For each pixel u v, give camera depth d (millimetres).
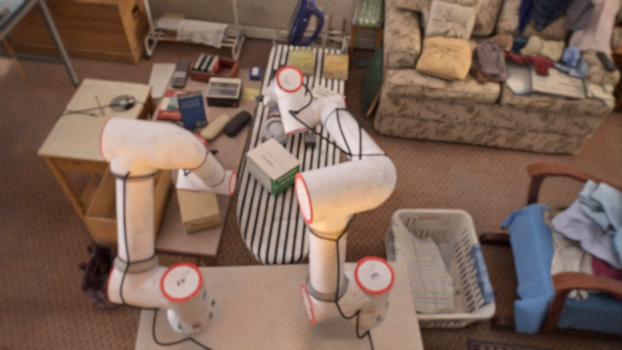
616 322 2108
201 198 1717
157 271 1323
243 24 3624
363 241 2567
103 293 2111
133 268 1275
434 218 2683
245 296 1505
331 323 1462
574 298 1963
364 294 1319
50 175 2753
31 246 2456
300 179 1034
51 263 2400
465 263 2380
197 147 1205
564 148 2987
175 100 2139
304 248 1636
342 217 1048
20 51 3433
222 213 1781
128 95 2163
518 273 2272
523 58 2690
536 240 2196
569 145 2964
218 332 1428
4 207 2599
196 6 3542
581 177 2152
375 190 1032
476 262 2258
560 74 2707
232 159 1951
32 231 2512
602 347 2250
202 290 1313
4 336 2157
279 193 1776
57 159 1972
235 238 2543
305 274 1563
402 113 2900
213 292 1508
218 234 1723
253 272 1559
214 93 2106
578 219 2071
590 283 1787
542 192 2837
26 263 2393
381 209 2706
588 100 2667
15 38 3359
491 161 2977
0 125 2986
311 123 1376
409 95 2764
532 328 2129
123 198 1185
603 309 2026
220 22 3630
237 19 3595
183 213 1673
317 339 1428
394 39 2781
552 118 2803
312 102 1374
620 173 2962
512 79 2720
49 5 3115
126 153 1162
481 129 2934
